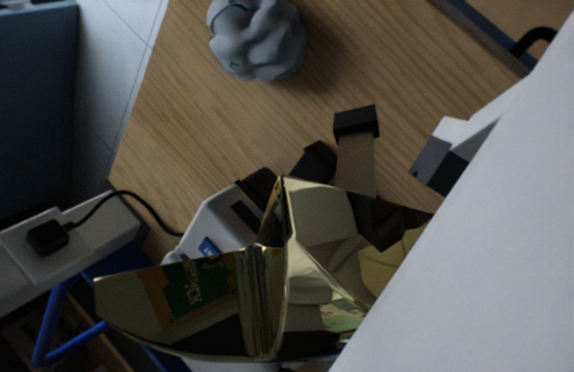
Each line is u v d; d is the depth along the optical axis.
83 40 2.093
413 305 0.057
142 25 1.853
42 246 0.612
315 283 0.081
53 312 0.881
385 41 0.421
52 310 0.877
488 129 0.086
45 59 2.041
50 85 2.134
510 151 0.055
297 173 0.500
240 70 0.481
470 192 0.059
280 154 0.534
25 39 1.920
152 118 0.636
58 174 2.478
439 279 0.055
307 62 0.473
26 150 2.232
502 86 0.380
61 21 2.000
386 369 0.055
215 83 0.551
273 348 0.103
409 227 0.103
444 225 0.060
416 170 0.107
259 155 0.552
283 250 0.079
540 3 0.903
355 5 0.424
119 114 2.136
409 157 0.447
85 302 3.022
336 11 0.436
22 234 0.636
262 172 0.530
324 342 0.096
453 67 0.396
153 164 0.671
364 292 0.085
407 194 0.462
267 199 0.508
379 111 0.448
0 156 2.138
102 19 1.973
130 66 1.978
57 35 2.022
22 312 2.867
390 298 0.063
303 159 0.489
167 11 0.553
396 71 0.425
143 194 0.710
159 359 0.673
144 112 0.641
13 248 0.619
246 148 0.560
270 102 0.516
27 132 2.180
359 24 0.428
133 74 1.986
